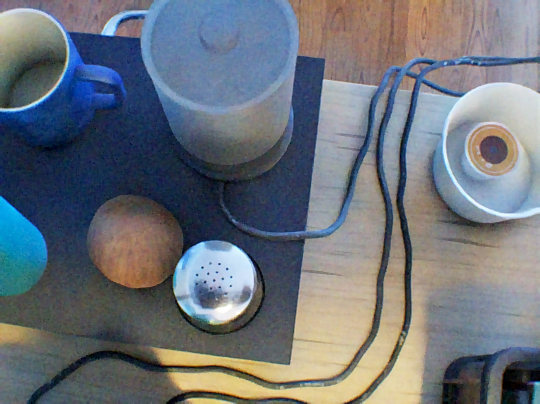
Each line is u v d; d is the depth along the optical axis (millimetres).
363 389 620
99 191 574
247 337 552
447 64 713
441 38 1659
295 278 562
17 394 615
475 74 1641
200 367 617
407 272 636
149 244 503
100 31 1653
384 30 1661
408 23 1665
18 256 480
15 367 620
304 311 634
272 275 562
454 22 1668
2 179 575
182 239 533
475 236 649
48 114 509
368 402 617
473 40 1659
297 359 625
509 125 657
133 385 618
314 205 653
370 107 662
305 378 621
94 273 561
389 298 637
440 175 621
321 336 629
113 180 576
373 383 616
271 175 578
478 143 617
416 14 1671
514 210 651
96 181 576
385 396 619
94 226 513
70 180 576
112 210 514
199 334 552
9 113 486
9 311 553
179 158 580
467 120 659
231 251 490
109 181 576
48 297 556
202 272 484
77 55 519
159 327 552
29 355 622
